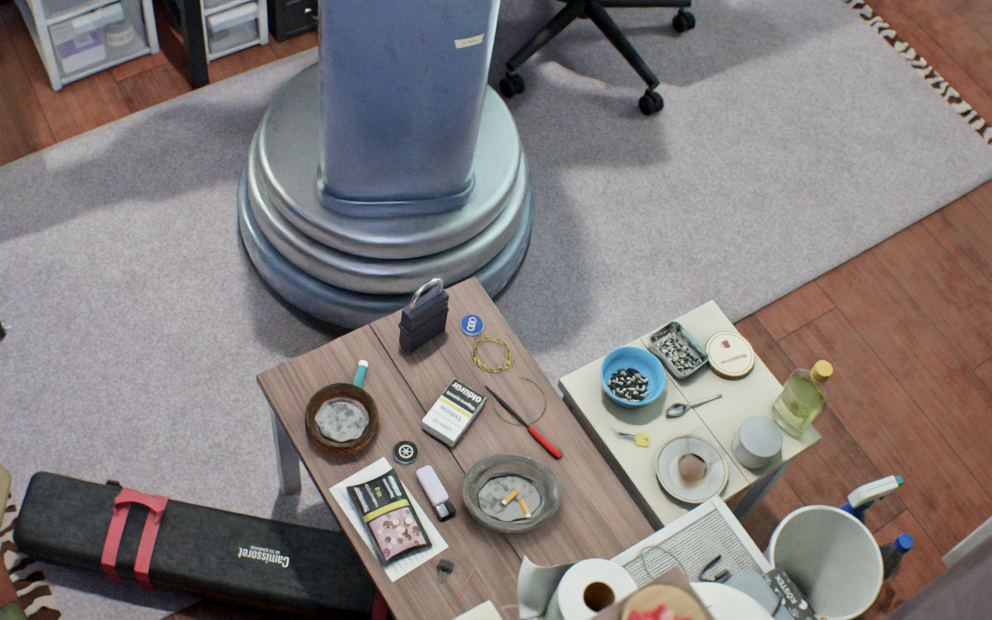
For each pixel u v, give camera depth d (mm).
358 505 1494
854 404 2188
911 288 2379
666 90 2625
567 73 2616
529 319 2206
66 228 2202
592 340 2195
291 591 1734
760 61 2731
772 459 1639
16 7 2569
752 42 2770
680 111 2590
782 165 2531
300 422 1563
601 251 2323
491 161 2056
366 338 1653
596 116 2546
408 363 1638
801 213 2454
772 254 2375
